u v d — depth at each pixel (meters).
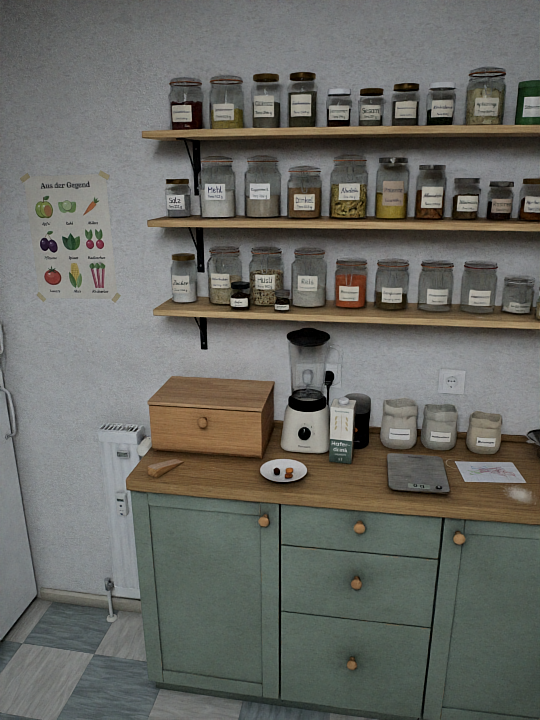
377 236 1.832
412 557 1.672
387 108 1.715
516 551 1.614
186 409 1.821
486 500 1.602
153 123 1.843
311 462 1.822
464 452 1.876
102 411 2.194
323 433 1.861
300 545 1.720
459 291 1.840
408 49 1.659
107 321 2.078
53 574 2.481
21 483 2.362
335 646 1.812
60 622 2.392
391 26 1.648
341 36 1.678
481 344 1.878
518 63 1.622
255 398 1.851
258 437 1.808
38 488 2.355
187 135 1.633
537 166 1.693
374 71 1.691
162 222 1.721
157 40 1.766
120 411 2.180
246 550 1.765
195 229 1.924
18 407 2.253
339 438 1.790
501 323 1.642
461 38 1.627
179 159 1.864
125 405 2.169
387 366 1.953
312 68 1.717
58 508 2.368
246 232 1.898
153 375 2.112
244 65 1.746
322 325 1.949
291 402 1.875
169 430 1.854
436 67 1.660
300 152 1.795
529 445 1.917
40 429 2.267
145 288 2.016
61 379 2.182
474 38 1.622
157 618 1.900
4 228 2.038
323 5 1.661
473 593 1.678
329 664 1.837
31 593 2.439
